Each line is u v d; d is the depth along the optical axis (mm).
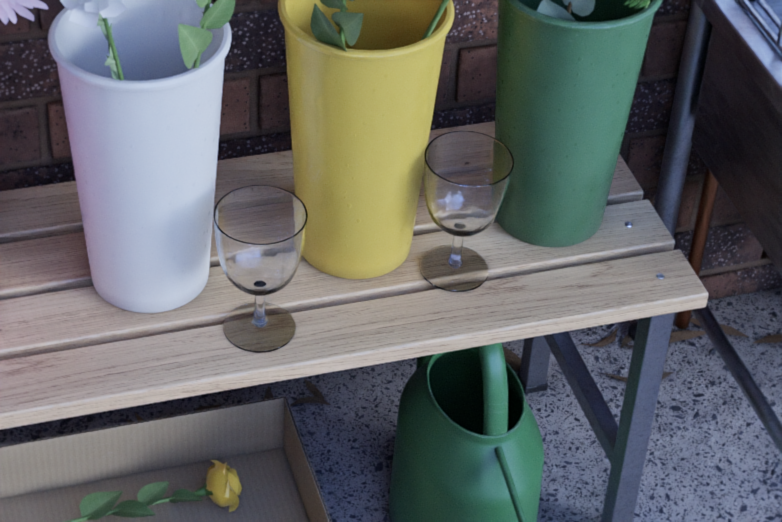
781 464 2355
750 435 2392
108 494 2220
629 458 2123
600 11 1950
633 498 2173
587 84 1843
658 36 2245
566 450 2355
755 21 2164
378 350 1867
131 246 1824
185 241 1839
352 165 1833
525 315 1917
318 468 2310
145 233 1811
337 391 2414
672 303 1950
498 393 2017
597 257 2001
